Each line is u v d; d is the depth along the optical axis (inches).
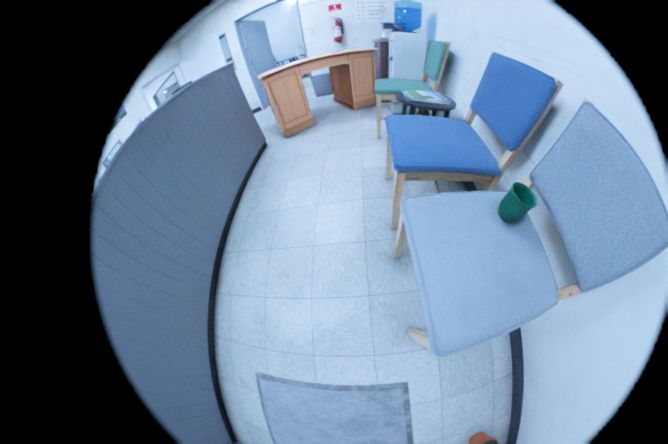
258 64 58.41
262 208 42.54
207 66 30.34
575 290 10.65
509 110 16.43
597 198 7.51
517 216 15.26
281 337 27.94
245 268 34.48
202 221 28.15
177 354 11.75
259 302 30.99
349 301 31.82
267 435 14.93
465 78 29.19
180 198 20.40
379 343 28.18
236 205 43.19
